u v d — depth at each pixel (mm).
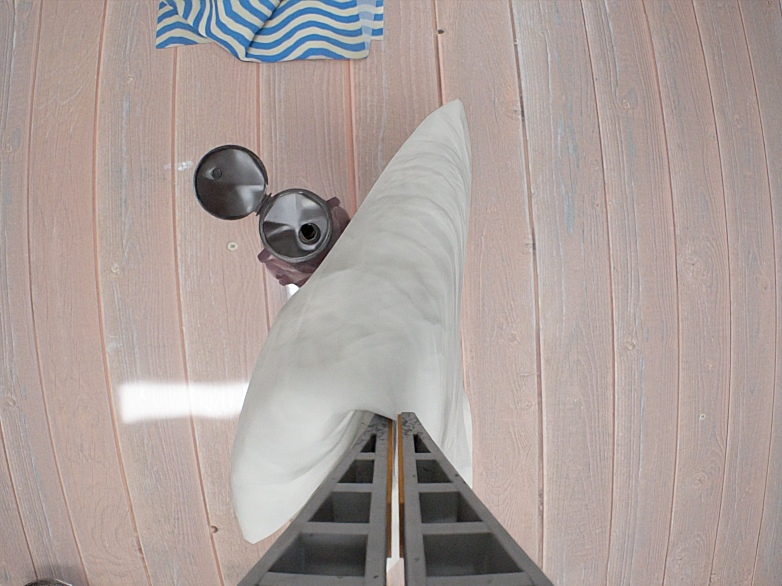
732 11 463
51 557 379
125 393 389
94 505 386
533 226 433
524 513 440
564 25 433
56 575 380
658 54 448
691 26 454
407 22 413
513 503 438
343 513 99
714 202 460
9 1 360
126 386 389
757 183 469
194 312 396
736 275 466
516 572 73
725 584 482
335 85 407
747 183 467
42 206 374
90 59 375
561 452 443
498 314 431
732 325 467
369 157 412
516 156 429
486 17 423
